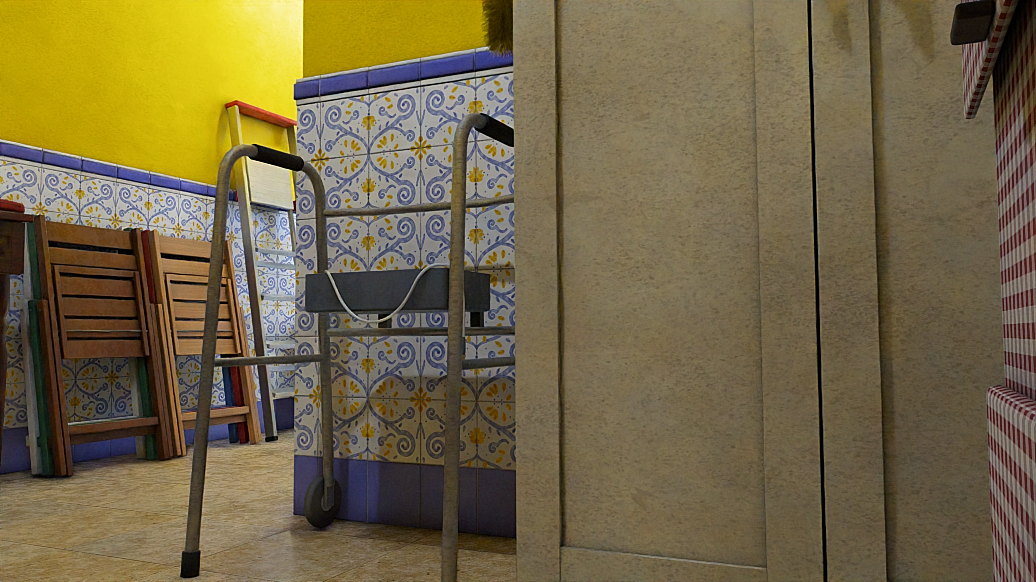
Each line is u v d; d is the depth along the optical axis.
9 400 2.719
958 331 0.985
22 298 2.770
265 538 1.811
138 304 3.004
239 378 3.432
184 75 3.451
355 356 1.990
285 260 3.976
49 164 2.869
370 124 2.006
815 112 1.058
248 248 3.554
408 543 1.758
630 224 1.163
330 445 1.896
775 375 1.062
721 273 1.106
